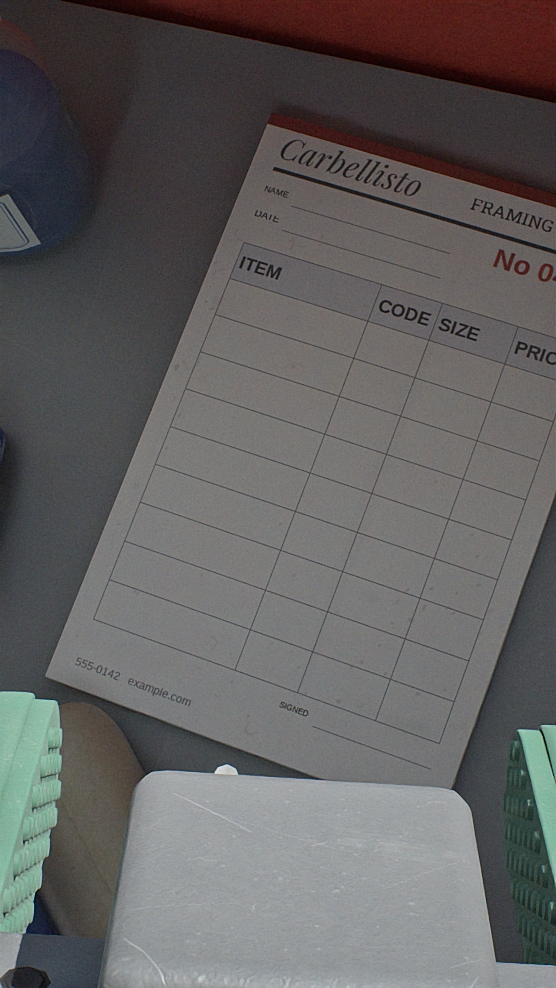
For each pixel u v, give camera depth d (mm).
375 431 639
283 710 618
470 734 608
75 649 633
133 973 145
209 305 659
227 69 690
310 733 615
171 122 687
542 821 242
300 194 666
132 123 689
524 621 621
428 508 629
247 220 666
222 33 694
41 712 262
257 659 624
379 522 630
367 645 620
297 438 642
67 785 607
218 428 647
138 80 694
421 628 619
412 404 640
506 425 633
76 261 678
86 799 605
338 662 620
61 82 698
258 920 152
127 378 663
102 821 603
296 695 619
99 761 611
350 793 173
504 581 619
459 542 625
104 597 637
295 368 649
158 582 635
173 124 687
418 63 689
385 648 619
